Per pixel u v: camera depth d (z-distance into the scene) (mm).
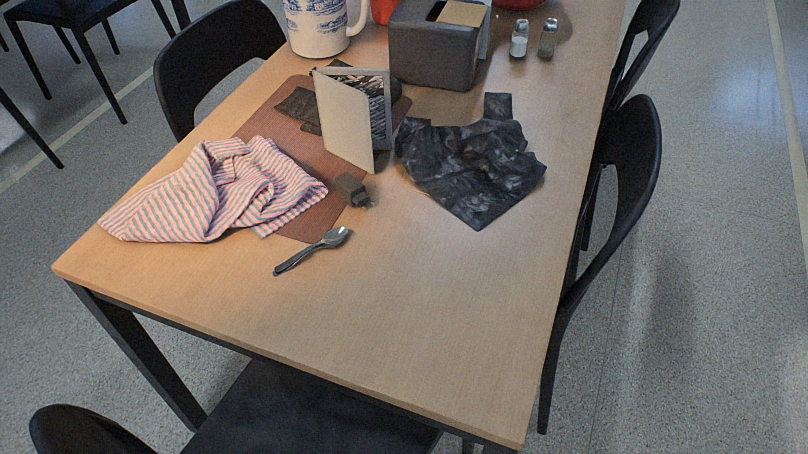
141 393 1487
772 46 2724
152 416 1441
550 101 1153
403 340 760
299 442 944
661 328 1600
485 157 985
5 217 1971
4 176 2131
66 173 2135
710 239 1836
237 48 1444
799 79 2512
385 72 916
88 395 1484
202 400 1471
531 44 1320
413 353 746
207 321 787
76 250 886
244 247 884
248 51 1477
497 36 1350
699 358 1529
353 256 867
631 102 1115
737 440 1366
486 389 707
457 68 1133
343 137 984
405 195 962
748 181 2032
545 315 784
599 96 1163
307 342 761
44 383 1510
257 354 805
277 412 982
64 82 2605
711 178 2047
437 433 948
